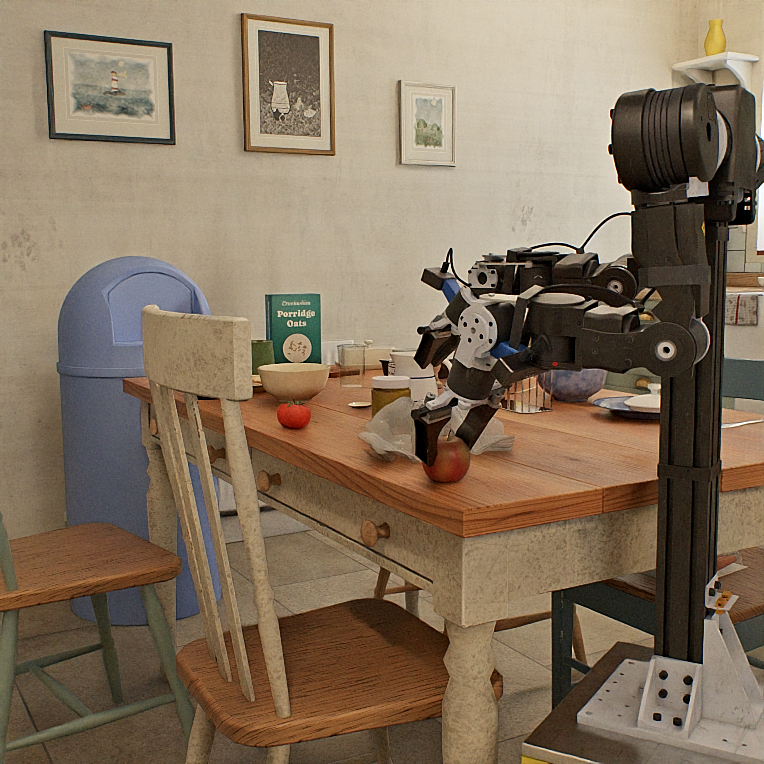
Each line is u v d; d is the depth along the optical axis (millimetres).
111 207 3326
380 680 1393
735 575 1843
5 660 1786
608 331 1059
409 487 1237
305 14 3602
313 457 1469
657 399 1433
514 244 4175
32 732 2193
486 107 4035
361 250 3815
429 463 1231
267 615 1243
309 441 1557
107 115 3274
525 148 4153
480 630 1214
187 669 1444
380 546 1375
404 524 1311
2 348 3199
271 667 1260
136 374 2738
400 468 1350
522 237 4192
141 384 2299
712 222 1105
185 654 1492
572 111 4257
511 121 4103
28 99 3162
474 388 1180
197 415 1238
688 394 1170
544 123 4189
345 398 2036
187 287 2923
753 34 4308
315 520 1568
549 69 4173
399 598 3039
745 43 4348
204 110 3451
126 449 2766
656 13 4437
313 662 1458
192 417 1250
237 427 1179
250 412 1860
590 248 4384
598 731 1191
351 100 3729
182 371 1233
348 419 1768
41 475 3300
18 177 3171
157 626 1972
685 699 1202
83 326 2749
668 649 1225
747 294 3669
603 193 4389
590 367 1079
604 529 1304
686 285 1014
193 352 1206
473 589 1198
